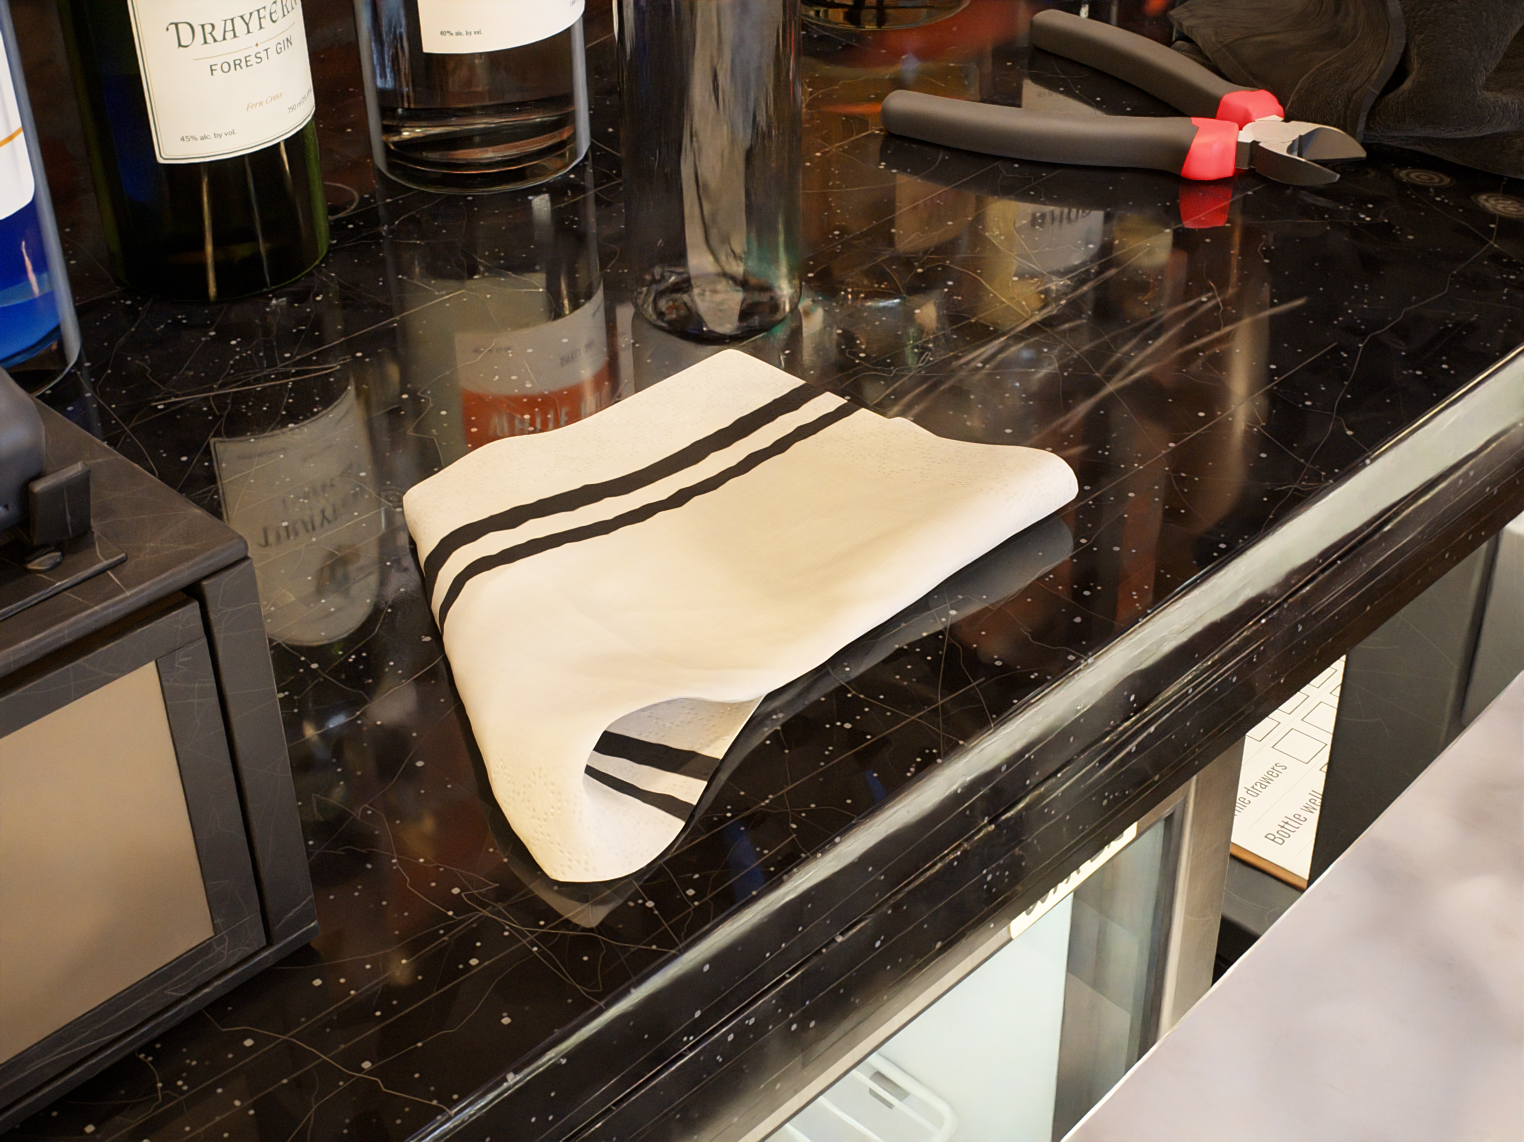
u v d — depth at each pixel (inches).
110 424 26.69
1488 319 28.28
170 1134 17.61
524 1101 18.34
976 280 29.39
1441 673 34.31
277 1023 18.57
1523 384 28.08
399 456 25.98
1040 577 23.73
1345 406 26.56
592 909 19.64
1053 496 24.19
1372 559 26.75
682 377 27.27
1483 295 28.81
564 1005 18.69
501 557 23.14
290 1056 18.27
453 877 20.01
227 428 26.57
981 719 21.76
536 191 31.89
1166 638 23.58
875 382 27.22
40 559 16.36
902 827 21.09
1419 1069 20.45
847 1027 21.85
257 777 17.93
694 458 25.70
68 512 16.50
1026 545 24.24
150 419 26.78
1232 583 24.22
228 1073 18.13
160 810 17.30
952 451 25.31
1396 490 26.49
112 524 17.02
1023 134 32.06
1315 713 48.37
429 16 30.19
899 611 23.27
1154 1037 36.54
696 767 21.12
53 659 16.13
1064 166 32.29
